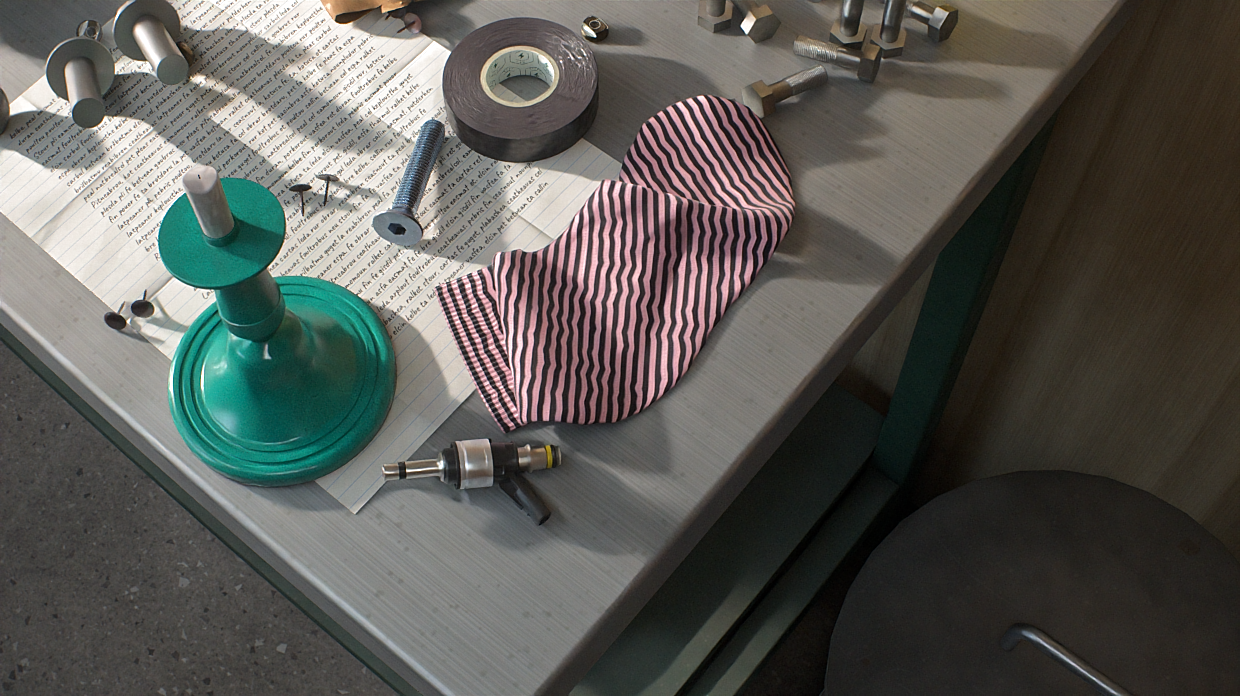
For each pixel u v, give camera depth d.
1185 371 1.142
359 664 1.522
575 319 0.674
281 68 0.749
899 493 1.445
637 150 0.715
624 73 0.748
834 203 0.711
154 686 1.507
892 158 0.724
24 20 0.769
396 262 0.693
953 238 1.091
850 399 1.448
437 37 0.760
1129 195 1.046
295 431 0.638
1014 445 1.392
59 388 1.450
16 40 0.762
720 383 0.664
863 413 1.440
